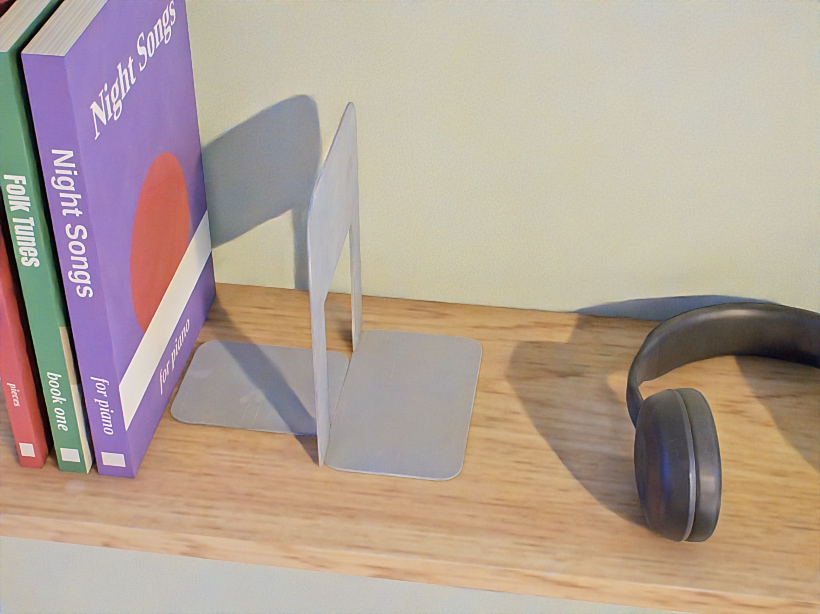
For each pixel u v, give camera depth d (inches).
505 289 34.08
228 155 32.97
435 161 32.22
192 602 42.84
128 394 28.45
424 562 27.51
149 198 28.70
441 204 32.90
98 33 24.99
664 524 26.54
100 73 25.26
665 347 31.24
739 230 32.10
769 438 30.33
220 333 33.38
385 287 34.59
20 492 29.02
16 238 25.97
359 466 29.54
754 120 30.40
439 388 31.62
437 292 34.44
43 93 24.00
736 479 29.30
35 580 43.34
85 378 27.82
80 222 25.53
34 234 25.85
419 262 33.98
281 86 31.66
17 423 28.87
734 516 28.42
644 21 29.43
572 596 27.45
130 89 26.95
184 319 32.02
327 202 27.56
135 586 42.79
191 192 31.69
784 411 31.05
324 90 31.55
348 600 41.71
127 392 28.38
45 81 23.85
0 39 24.00
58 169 24.90
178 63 29.87
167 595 42.82
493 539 27.92
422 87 31.14
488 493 28.97
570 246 33.05
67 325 27.53
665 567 27.30
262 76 31.58
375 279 34.49
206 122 32.52
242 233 34.26
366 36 30.60
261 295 34.62
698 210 31.95
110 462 29.14
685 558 27.49
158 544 28.36
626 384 31.82
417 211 33.11
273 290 34.79
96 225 25.74
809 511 28.53
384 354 32.62
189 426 30.68
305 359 32.47
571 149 31.50
